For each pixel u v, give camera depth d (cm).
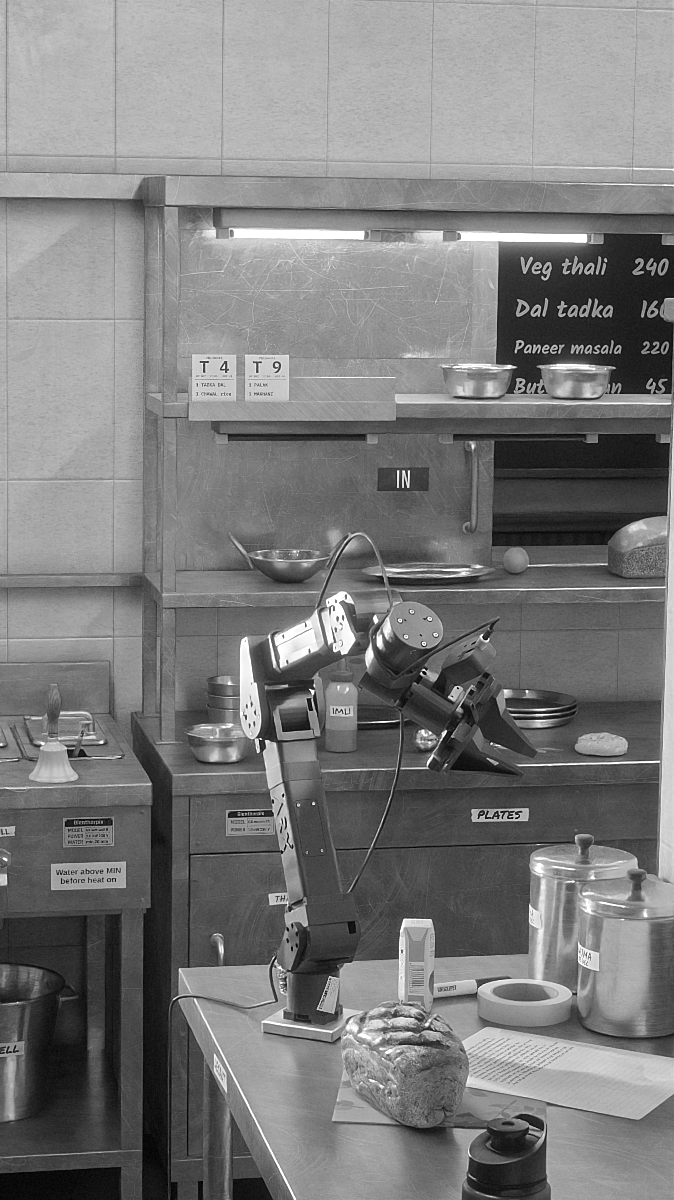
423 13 501.5
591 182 477.3
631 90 511.5
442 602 482.6
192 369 467.2
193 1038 461.1
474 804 464.4
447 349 507.7
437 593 482.1
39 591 502.6
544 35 506.6
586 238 492.0
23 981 483.9
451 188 472.2
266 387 470.1
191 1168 463.6
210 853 457.5
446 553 513.4
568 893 323.6
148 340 492.0
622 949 306.5
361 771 457.5
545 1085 290.2
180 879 455.9
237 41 495.4
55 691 443.2
